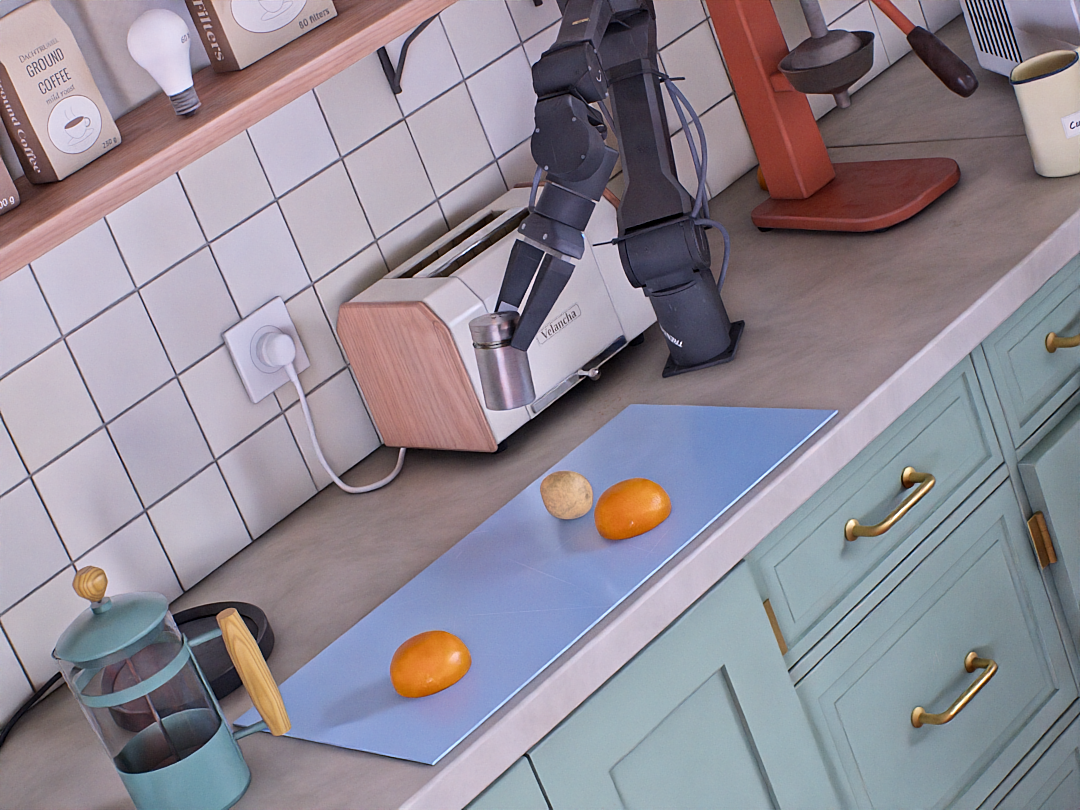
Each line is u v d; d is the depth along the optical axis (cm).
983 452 256.2
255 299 258.6
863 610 242.7
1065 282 265.7
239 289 257.2
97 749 227.2
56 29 230.4
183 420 252.8
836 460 232.4
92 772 223.1
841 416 234.0
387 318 253.6
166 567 251.7
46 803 220.7
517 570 228.6
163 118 238.8
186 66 232.8
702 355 257.7
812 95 318.6
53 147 229.4
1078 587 264.1
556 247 232.8
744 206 299.3
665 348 266.4
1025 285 252.4
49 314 241.5
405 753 204.3
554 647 211.9
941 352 243.0
